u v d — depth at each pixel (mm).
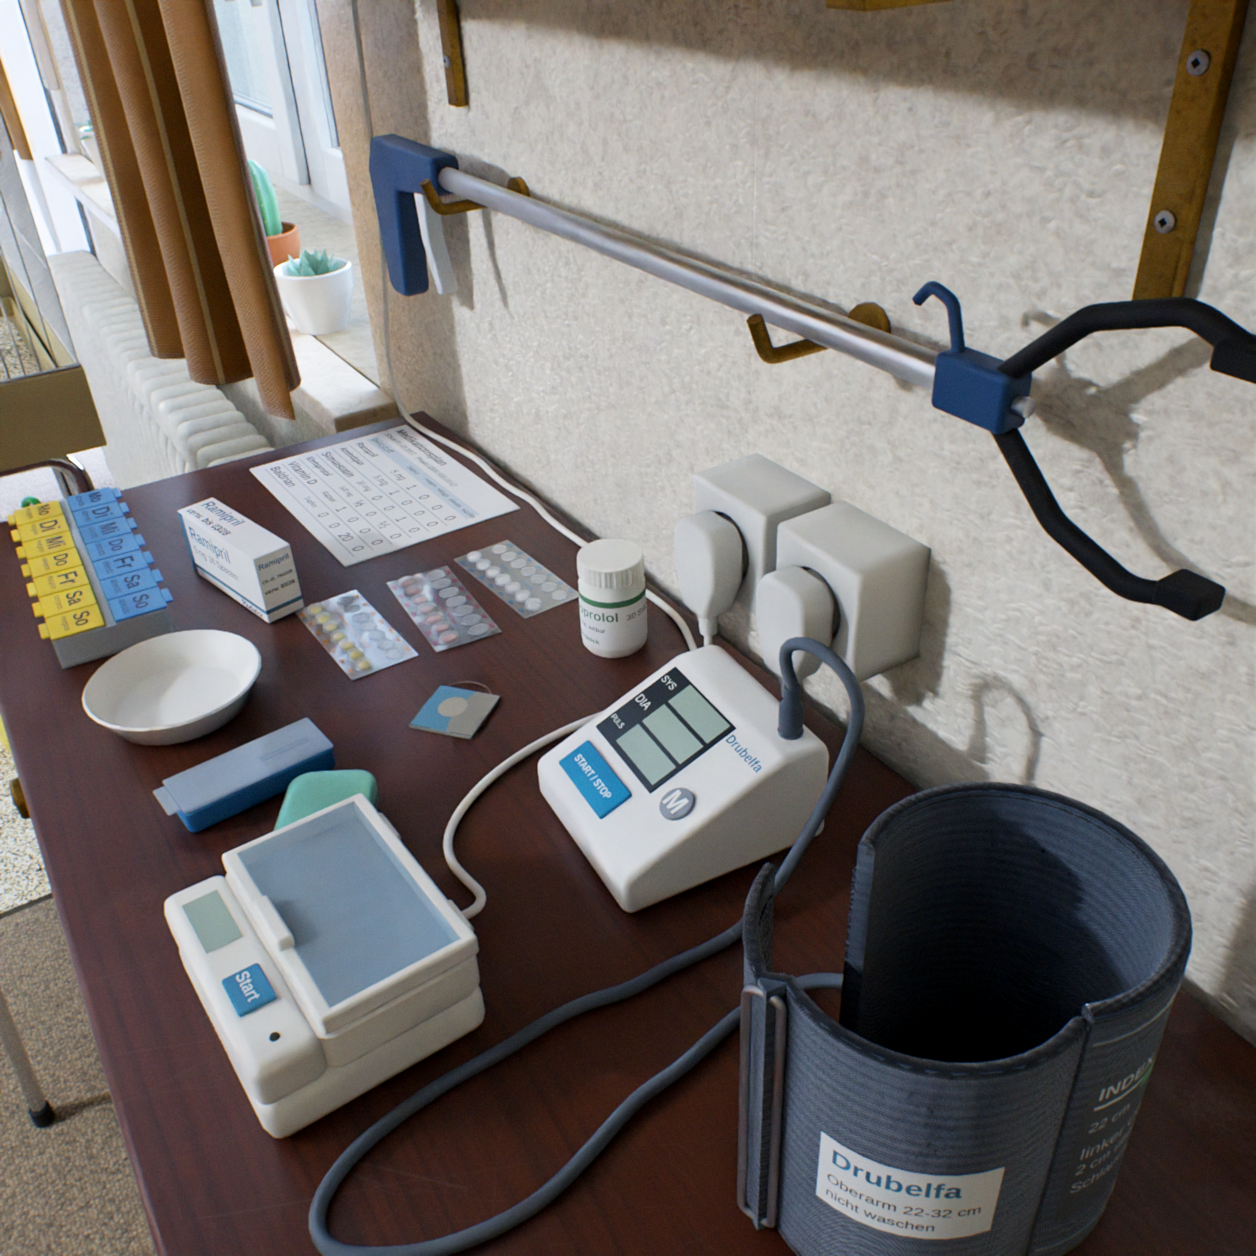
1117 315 389
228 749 678
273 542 780
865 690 660
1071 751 537
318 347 1338
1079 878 421
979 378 445
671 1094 475
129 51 917
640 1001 515
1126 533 471
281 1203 443
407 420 1058
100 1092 1414
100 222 2472
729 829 557
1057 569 509
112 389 2010
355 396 1206
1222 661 452
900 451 570
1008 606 542
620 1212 435
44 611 772
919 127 494
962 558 557
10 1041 1305
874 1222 374
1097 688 511
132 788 652
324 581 835
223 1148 464
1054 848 423
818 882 570
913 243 519
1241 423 413
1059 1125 364
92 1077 1433
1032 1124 347
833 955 532
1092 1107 362
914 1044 490
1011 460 449
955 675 589
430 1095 474
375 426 1067
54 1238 1263
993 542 536
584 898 568
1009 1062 328
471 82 828
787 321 534
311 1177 452
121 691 720
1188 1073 473
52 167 2317
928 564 579
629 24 646
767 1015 358
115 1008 524
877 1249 382
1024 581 528
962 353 457
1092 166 431
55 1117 1388
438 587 819
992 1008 479
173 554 879
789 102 557
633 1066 487
